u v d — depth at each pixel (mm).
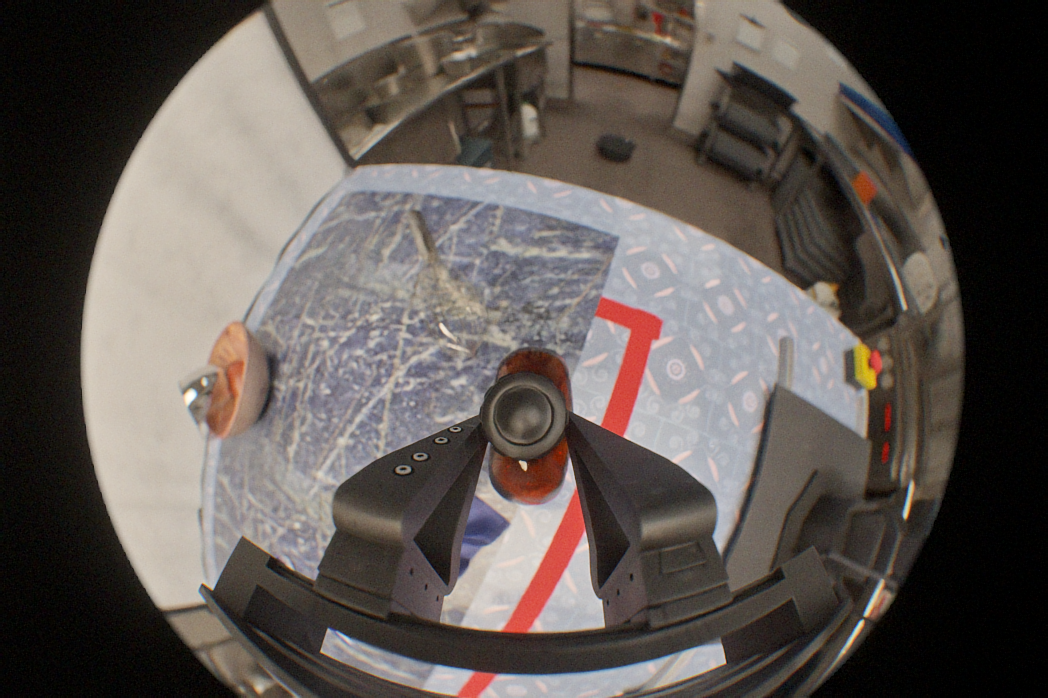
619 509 56
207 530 251
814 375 281
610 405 301
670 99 2196
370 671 186
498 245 373
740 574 196
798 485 217
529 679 193
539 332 330
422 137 746
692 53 888
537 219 384
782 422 247
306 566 250
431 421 308
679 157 1707
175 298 199
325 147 392
